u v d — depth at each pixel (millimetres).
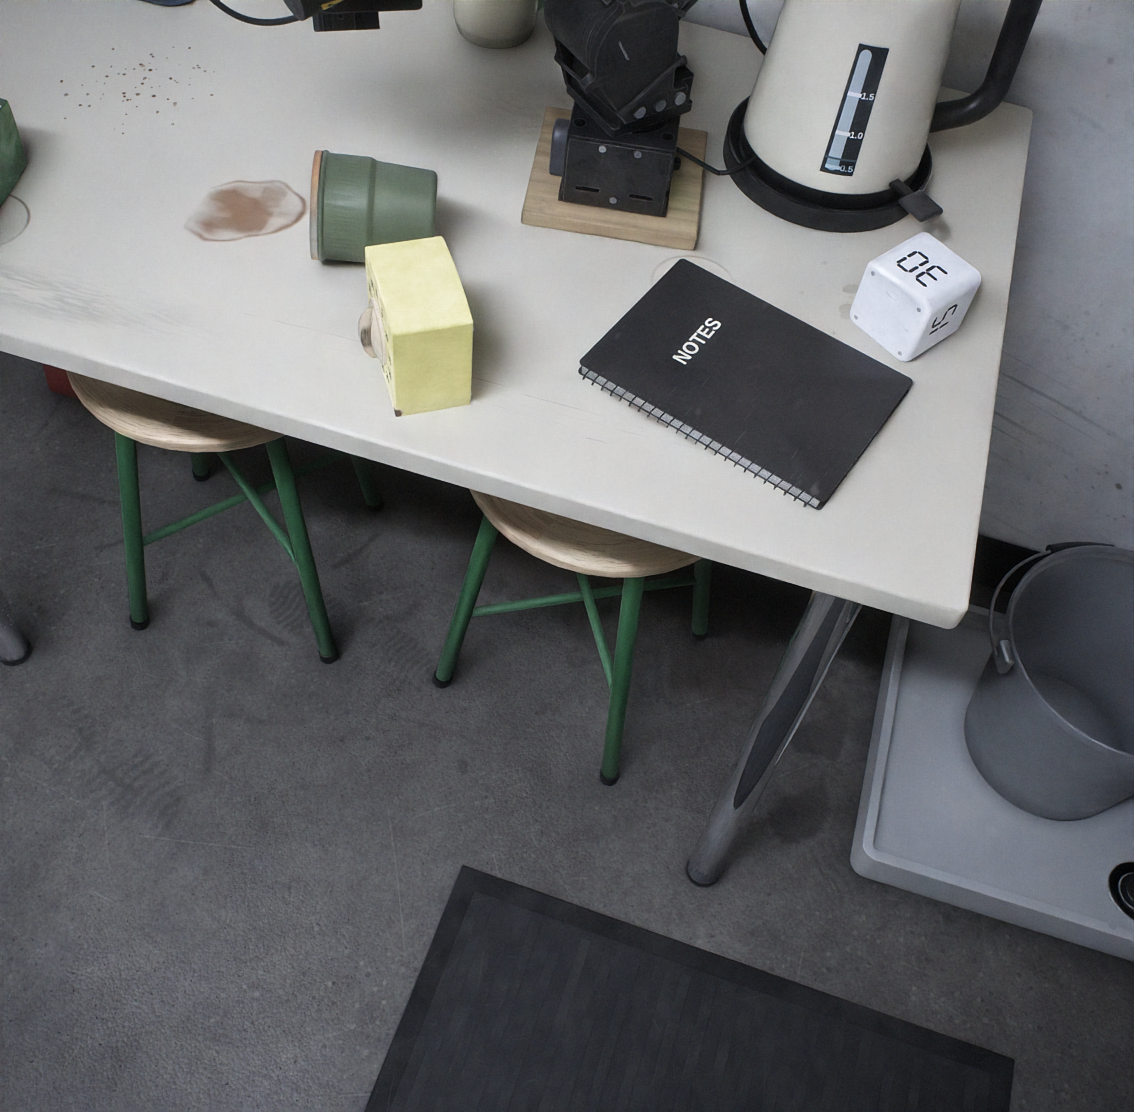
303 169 1042
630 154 978
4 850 1431
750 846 1516
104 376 916
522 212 1016
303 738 1544
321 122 1079
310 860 1457
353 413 896
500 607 1490
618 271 1006
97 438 1781
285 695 1576
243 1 1170
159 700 1556
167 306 939
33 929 1384
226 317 938
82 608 1621
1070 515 1620
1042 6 1122
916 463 917
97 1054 1317
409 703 1585
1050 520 1638
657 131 985
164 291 948
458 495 1781
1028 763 1444
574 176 1002
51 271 949
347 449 900
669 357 940
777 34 995
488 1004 1377
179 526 1516
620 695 1410
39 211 985
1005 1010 1430
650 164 983
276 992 1369
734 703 1628
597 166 991
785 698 1095
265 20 795
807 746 1601
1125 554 1474
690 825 1525
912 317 939
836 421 918
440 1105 1313
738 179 1072
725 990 1410
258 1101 1305
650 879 1481
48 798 1471
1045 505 1619
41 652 1579
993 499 1638
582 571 1202
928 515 890
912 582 855
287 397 899
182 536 1698
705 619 1633
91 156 1027
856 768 1590
